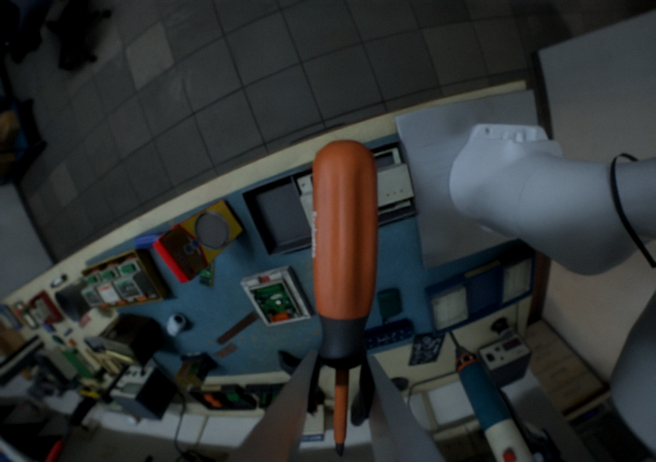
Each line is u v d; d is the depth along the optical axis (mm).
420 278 412
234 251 404
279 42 1019
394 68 1049
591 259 126
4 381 478
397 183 308
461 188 314
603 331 853
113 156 1227
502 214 237
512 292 410
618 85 535
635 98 484
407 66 1041
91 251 427
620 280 736
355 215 86
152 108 1130
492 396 176
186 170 1258
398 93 1093
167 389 538
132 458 492
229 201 373
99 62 1006
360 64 1051
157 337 486
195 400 621
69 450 496
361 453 448
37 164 1241
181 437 580
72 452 489
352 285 85
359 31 989
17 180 1280
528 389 414
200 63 1050
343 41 1011
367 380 81
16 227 1225
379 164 343
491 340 480
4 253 1080
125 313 478
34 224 1404
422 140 320
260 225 371
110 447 526
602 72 582
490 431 150
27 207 1357
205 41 1008
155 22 948
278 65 1062
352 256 85
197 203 378
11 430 465
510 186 218
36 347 640
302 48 1029
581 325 1046
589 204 121
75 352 592
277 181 355
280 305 416
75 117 1125
